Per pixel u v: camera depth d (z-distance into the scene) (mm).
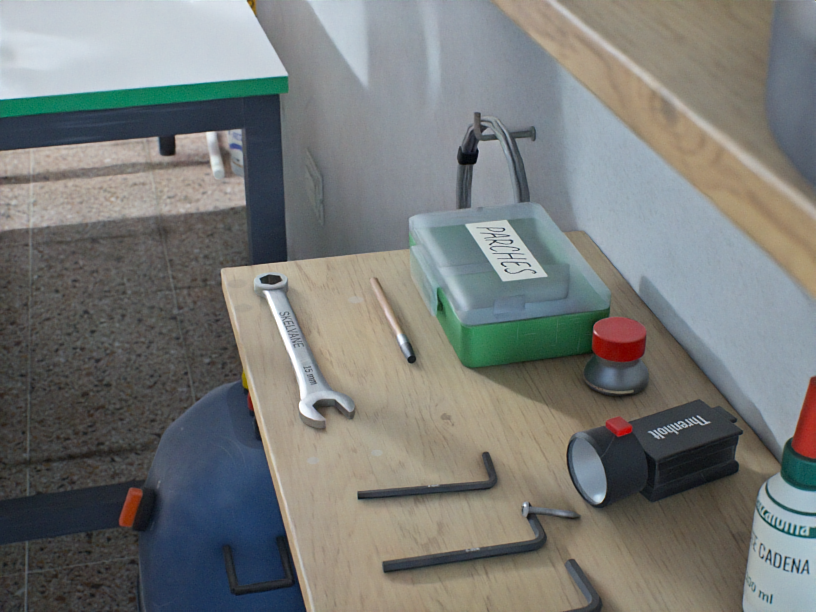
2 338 2734
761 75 338
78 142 1631
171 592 1524
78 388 2562
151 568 1545
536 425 800
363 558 692
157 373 2610
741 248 788
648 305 936
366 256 1003
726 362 824
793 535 608
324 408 818
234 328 926
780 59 295
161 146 3585
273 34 2691
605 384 825
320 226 2366
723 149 301
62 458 2357
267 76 1644
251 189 1714
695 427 744
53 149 3650
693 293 861
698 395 829
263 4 2791
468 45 1309
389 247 1794
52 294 2903
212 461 1515
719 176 304
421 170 1563
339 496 739
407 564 682
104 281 2956
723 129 305
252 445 1515
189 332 2753
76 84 1620
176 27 1827
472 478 753
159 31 1811
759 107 318
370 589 670
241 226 3207
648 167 909
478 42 1274
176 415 2478
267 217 1737
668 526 714
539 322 851
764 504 617
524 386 839
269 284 962
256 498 1495
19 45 1758
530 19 422
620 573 681
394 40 1626
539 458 770
